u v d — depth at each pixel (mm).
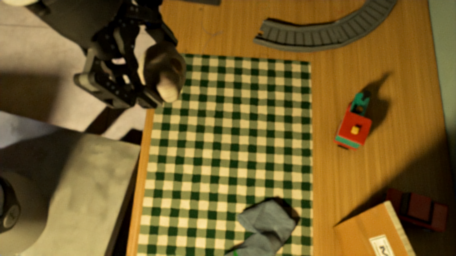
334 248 680
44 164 815
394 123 761
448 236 692
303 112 762
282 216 679
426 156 740
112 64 405
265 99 769
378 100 776
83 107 1402
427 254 680
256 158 729
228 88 775
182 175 714
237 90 774
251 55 803
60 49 1478
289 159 730
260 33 821
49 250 759
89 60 363
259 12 838
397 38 825
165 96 439
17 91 1416
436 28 822
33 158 819
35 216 746
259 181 714
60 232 771
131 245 673
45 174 808
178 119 751
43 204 776
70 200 792
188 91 771
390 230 485
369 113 766
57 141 832
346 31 822
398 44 821
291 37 814
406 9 851
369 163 732
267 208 682
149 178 711
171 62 444
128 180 808
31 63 1455
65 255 757
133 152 829
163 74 430
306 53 808
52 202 790
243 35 818
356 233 593
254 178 716
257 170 721
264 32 816
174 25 822
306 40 812
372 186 718
